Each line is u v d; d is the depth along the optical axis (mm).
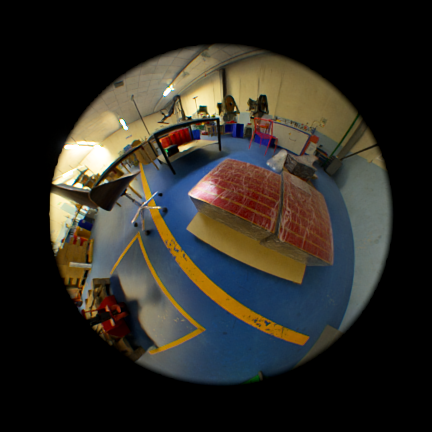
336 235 474
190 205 826
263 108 1205
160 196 945
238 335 216
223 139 2223
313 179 1058
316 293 260
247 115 2354
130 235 679
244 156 1348
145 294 370
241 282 473
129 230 714
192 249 615
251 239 546
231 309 362
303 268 375
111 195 220
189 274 515
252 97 1358
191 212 784
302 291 326
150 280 455
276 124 1288
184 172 1166
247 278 484
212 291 448
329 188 945
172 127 601
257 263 462
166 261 560
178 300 393
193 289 454
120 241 631
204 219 642
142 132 3851
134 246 612
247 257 489
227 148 1623
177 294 421
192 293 436
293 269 393
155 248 614
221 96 1718
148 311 276
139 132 3604
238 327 264
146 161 1758
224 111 1892
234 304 384
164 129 555
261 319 280
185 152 1135
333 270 296
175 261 564
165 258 573
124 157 543
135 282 411
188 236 670
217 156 1376
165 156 850
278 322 227
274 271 416
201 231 596
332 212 649
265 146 1842
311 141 941
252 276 487
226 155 1384
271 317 272
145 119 3013
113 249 559
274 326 213
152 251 598
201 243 638
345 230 450
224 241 553
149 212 829
